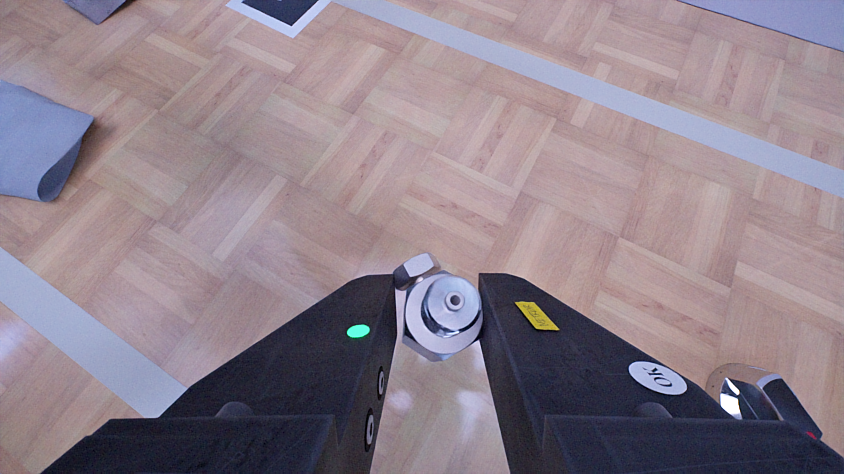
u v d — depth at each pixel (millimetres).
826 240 242
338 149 280
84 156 283
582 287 234
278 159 278
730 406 195
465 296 91
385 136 283
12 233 259
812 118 280
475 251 245
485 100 295
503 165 271
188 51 324
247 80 309
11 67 322
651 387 60
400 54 317
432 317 88
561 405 56
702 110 285
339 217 257
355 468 59
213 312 234
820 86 292
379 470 198
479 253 245
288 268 244
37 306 238
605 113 287
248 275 243
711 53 308
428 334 103
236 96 303
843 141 271
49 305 238
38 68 321
